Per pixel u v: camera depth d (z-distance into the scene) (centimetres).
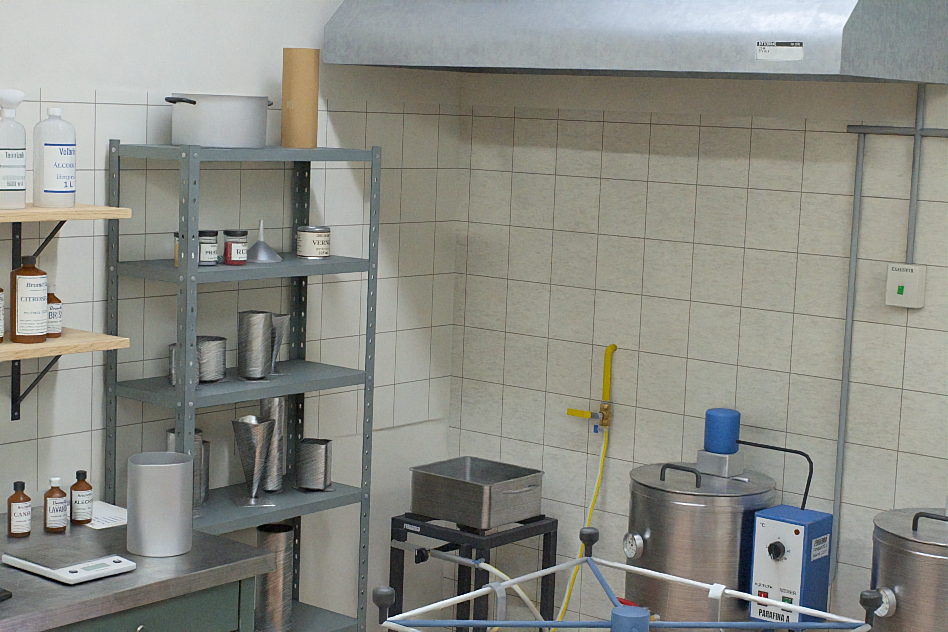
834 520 415.8
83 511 365.3
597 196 455.6
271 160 388.4
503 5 399.8
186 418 376.4
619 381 455.4
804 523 390.1
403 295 472.4
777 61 349.8
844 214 410.6
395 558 454.8
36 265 375.0
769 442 428.0
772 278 424.1
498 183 476.4
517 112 470.4
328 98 441.7
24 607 305.9
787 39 348.0
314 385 407.5
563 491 469.7
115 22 385.5
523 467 461.2
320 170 441.4
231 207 418.5
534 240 469.9
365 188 455.6
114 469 396.5
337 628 424.3
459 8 407.2
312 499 414.5
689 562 399.9
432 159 475.8
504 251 476.8
